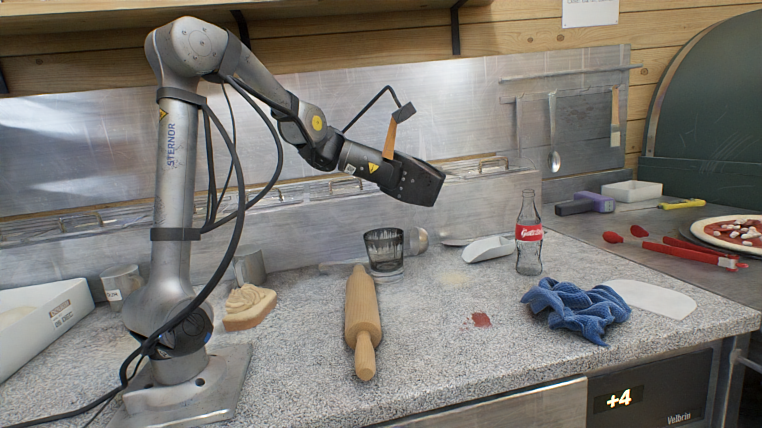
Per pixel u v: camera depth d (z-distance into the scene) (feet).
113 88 3.252
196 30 1.479
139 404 1.476
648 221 3.201
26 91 3.151
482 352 1.683
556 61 3.972
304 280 2.767
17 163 3.241
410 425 1.499
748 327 1.747
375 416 1.457
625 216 3.410
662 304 1.891
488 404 1.553
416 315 2.075
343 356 1.773
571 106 4.125
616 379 1.834
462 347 1.737
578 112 4.158
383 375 1.605
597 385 1.818
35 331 2.118
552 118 4.016
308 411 1.445
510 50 3.869
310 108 2.070
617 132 4.178
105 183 3.408
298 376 1.663
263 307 2.183
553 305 1.751
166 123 1.487
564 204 3.637
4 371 1.888
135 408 1.474
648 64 4.210
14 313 2.269
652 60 4.208
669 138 3.947
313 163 2.252
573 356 1.589
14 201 3.302
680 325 1.714
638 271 2.297
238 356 1.790
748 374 2.714
